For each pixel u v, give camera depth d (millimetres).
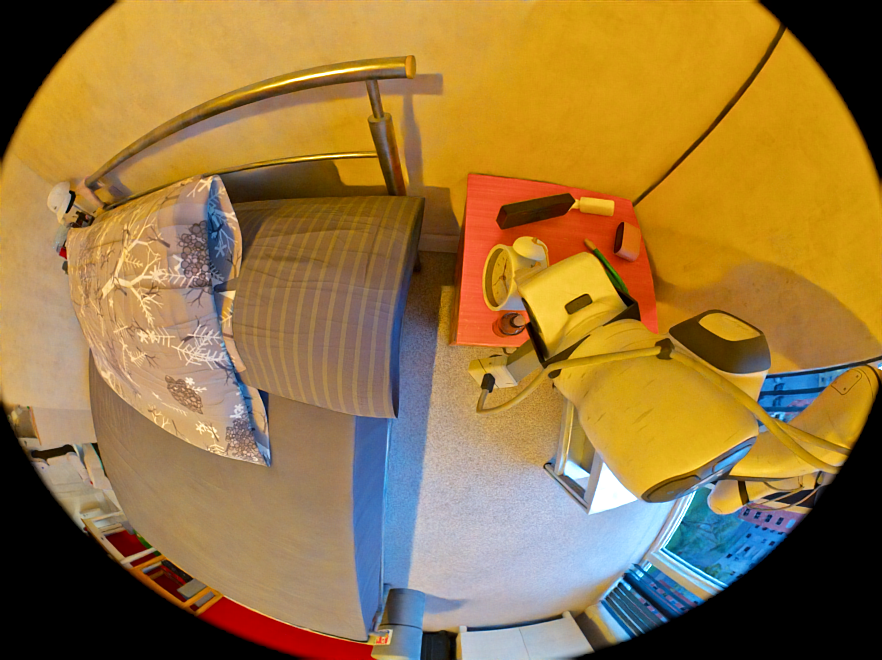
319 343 347
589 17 147
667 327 425
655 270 487
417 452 798
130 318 228
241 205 463
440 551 592
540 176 569
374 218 423
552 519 644
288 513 299
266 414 386
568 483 559
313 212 420
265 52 224
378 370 363
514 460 777
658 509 561
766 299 180
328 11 169
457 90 352
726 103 170
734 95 140
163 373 262
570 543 560
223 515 261
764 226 179
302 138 474
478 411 179
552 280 167
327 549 262
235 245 350
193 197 250
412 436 822
